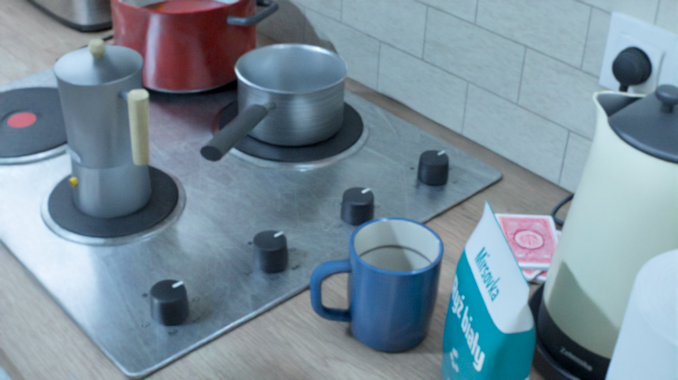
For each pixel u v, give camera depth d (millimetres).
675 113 686
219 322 816
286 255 882
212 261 890
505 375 665
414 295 761
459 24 1066
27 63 1261
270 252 866
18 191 977
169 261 887
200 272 875
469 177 1039
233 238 924
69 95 855
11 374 789
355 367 784
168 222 935
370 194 951
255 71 1120
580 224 723
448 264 912
